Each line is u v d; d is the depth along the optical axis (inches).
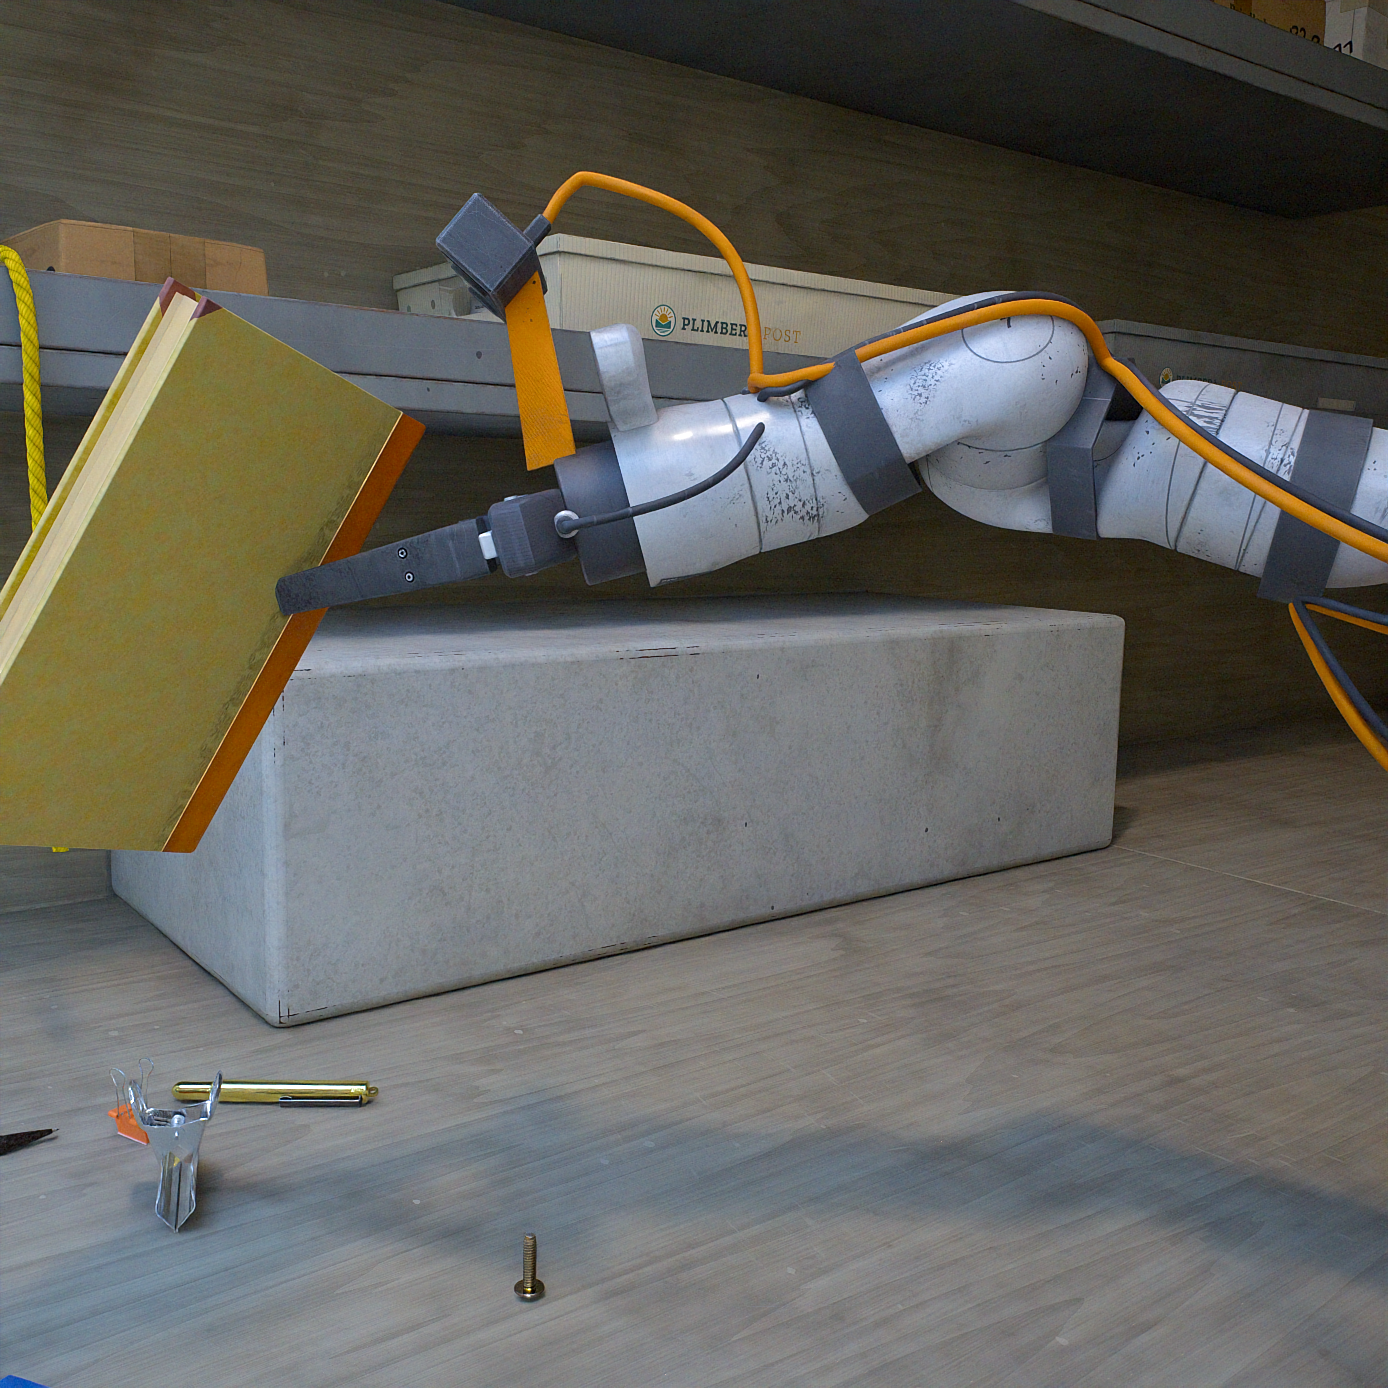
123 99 45.60
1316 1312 24.97
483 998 39.28
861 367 22.67
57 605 19.54
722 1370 22.84
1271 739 86.85
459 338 38.80
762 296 47.00
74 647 20.16
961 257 70.01
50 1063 34.42
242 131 47.97
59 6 44.19
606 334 22.06
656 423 23.17
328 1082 32.27
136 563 20.33
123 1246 26.25
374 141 50.83
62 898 47.46
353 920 37.30
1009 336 22.39
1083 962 43.53
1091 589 79.79
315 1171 29.18
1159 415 21.37
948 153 68.55
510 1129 31.24
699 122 59.37
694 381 43.90
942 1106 32.91
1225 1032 38.03
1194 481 21.98
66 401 38.27
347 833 36.88
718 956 43.28
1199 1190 29.23
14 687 19.64
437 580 21.97
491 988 40.08
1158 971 42.87
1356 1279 26.07
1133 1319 24.57
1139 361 60.03
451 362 38.74
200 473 20.47
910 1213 27.95
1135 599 82.45
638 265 43.79
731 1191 28.66
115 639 20.72
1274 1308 25.05
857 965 42.74
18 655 19.42
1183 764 77.68
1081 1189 29.12
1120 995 40.68
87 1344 23.29
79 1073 33.86
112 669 20.97
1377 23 71.17
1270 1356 23.64
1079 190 74.81
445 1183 28.76
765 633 45.74
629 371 22.13
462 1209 27.74
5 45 43.42
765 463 22.84
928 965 42.89
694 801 43.98
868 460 22.81
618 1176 29.19
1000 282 71.97
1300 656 94.50
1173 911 49.28
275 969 36.25
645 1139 30.88
